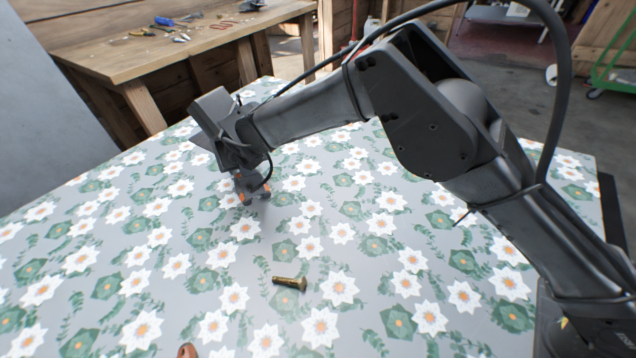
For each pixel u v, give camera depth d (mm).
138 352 347
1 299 411
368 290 390
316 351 337
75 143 886
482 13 3570
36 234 503
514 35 3512
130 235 489
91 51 1015
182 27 1220
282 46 3719
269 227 484
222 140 378
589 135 1851
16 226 520
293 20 1558
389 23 219
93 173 630
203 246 462
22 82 735
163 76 1458
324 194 538
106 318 381
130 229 499
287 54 3458
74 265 449
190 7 1443
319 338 347
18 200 818
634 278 198
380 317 362
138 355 345
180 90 1567
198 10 1484
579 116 2031
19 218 536
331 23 2595
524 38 3403
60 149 859
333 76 232
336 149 646
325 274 412
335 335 349
